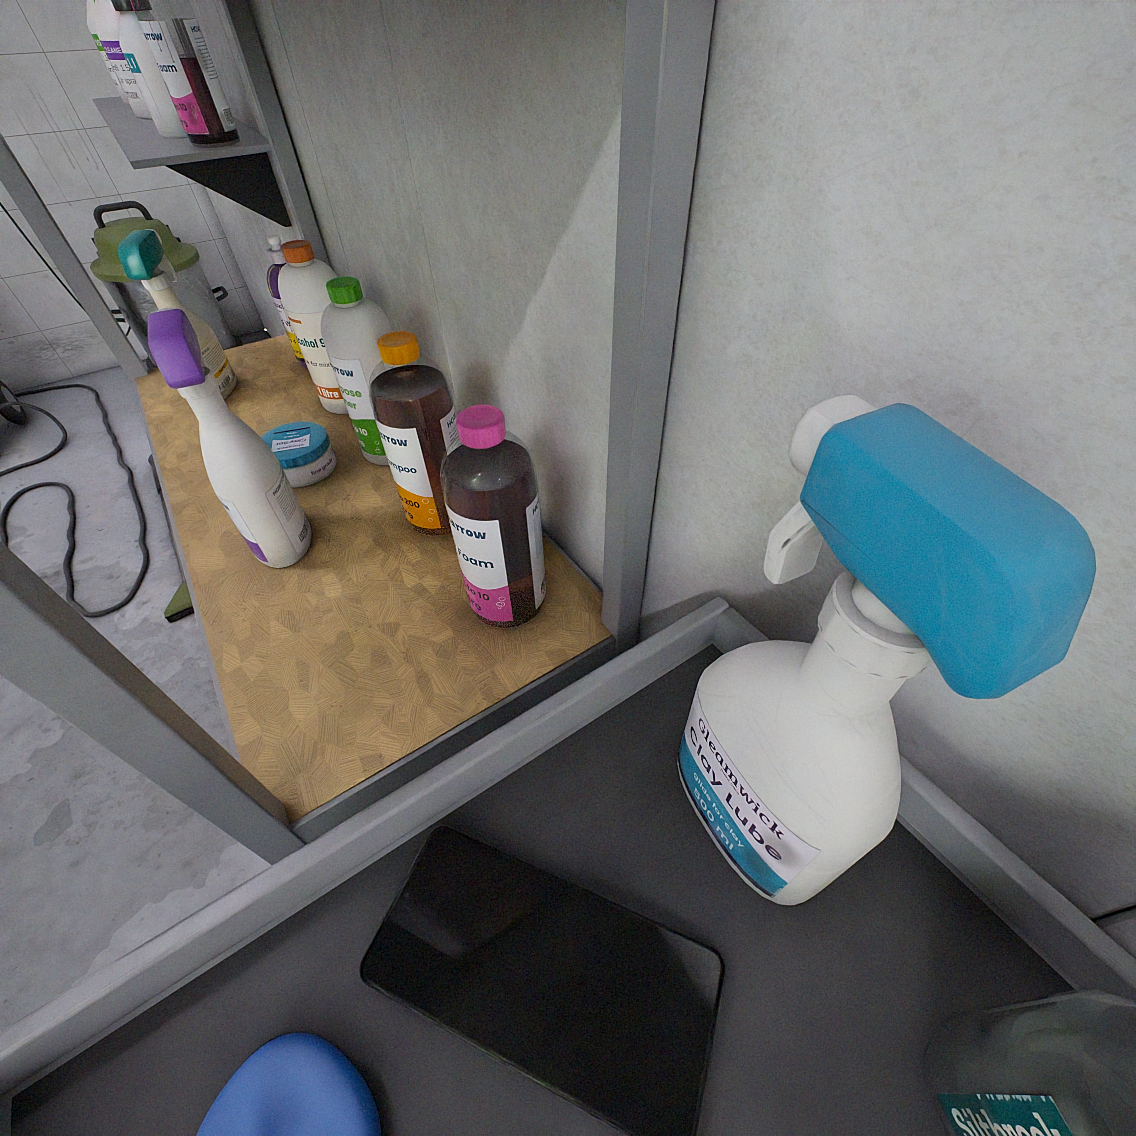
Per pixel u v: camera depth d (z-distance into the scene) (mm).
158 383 985
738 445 365
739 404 349
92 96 1981
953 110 203
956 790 335
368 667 569
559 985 253
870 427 148
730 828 269
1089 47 171
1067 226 191
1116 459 206
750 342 322
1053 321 205
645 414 396
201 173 1088
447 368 771
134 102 1211
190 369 503
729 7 254
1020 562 122
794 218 269
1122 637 229
